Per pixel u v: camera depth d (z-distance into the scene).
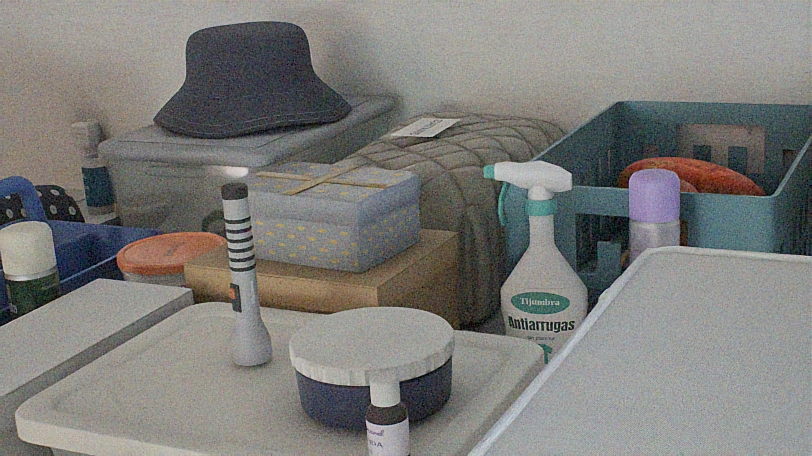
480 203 1.393
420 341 0.922
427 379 0.900
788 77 1.618
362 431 0.910
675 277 0.462
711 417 0.343
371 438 0.833
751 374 0.369
